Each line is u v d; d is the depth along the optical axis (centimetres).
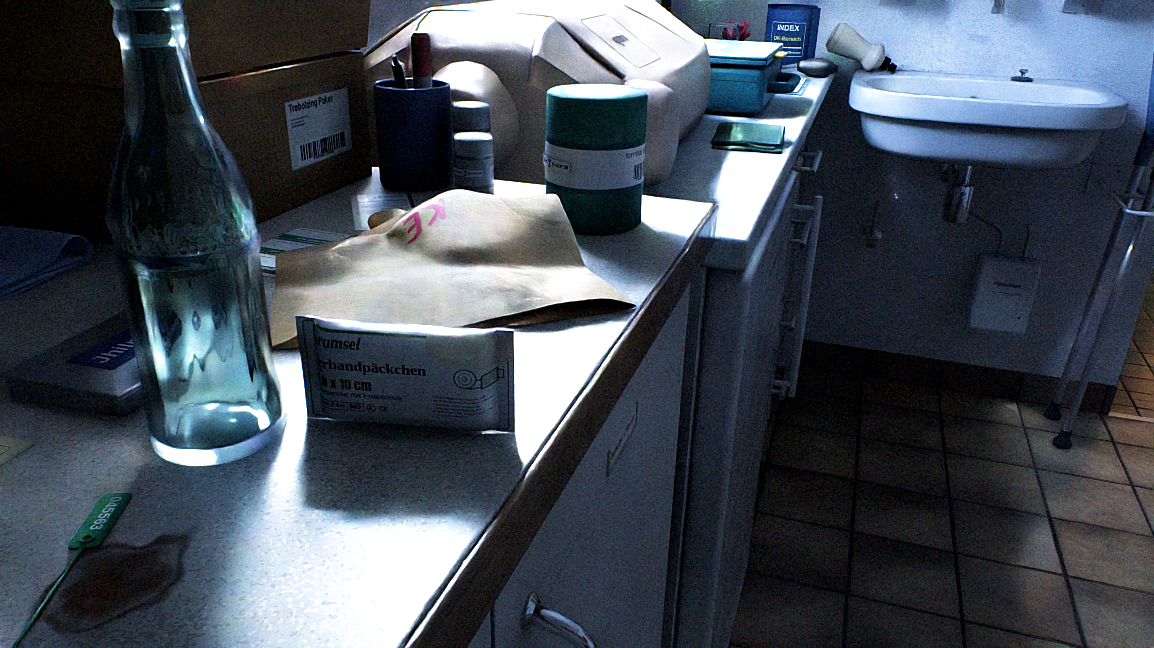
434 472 38.6
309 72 75.0
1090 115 169.1
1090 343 224.5
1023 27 202.4
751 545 176.2
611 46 99.3
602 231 70.4
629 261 65.0
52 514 35.3
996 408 231.4
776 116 145.1
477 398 39.9
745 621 156.3
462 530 34.9
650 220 74.9
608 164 68.1
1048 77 204.6
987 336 232.3
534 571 48.3
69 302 55.6
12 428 41.3
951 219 198.2
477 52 94.2
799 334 137.7
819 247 237.8
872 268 235.3
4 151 65.8
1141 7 193.6
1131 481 200.7
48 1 57.5
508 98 93.5
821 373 248.4
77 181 64.5
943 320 234.5
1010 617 158.6
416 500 36.7
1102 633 155.3
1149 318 291.5
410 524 35.2
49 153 64.4
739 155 117.2
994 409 230.9
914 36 210.4
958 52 208.7
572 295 55.2
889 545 177.1
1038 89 195.5
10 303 55.3
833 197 231.4
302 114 74.8
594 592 63.8
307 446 40.4
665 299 62.5
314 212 75.0
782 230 119.5
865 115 189.4
